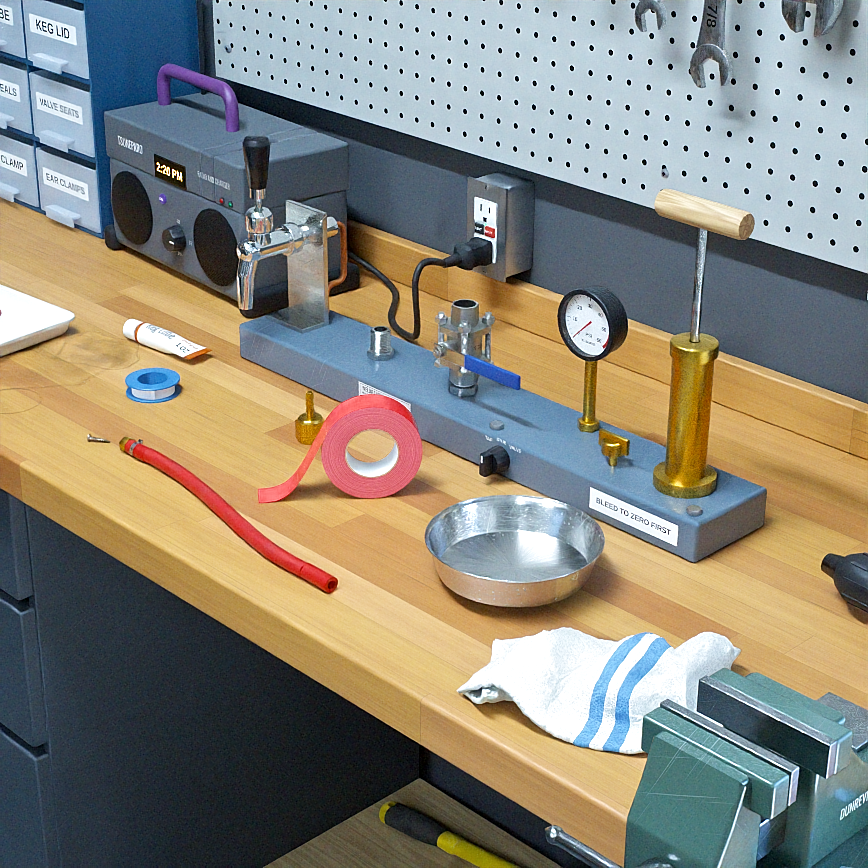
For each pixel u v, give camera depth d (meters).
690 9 1.756
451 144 2.050
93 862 2.071
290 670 2.201
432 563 1.584
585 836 1.303
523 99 1.950
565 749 1.339
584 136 1.903
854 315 1.753
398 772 2.411
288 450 1.781
